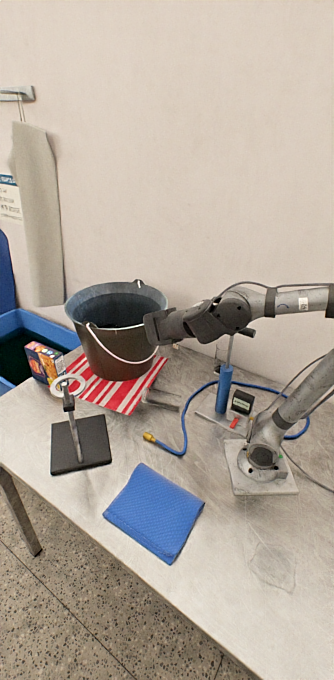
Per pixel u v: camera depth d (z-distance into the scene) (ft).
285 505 2.396
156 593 1.968
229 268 3.307
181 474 2.597
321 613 1.874
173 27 2.598
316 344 3.159
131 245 3.892
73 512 2.331
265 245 2.992
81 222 4.183
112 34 2.886
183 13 2.517
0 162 4.528
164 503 2.349
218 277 3.428
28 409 3.156
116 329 2.941
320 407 3.233
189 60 2.640
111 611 3.936
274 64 2.349
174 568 2.048
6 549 4.485
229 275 3.344
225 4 2.349
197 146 2.920
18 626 3.813
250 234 3.023
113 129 3.311
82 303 3.617
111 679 3.464
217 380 3.514
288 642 1.768
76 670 3.517
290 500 2.429
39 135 3.789
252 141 2.655
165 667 3.545
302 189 2.614
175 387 3.451
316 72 2.242
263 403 3.270
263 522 2.292
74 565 4.333
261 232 2.957
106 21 2.864
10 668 3.523
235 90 2.557
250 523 2.285
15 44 3.500
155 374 3.619
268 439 2.291
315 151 2.449
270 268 3.067
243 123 2.631
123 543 2.165
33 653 3.624
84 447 2.751
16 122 3.774
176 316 2.287
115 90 3.108
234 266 3.266
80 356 3.874
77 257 4.544
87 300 3.675
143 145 3.208
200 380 3.549
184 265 3.599
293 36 2.224
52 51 3.292
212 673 3.513
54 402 3.240
